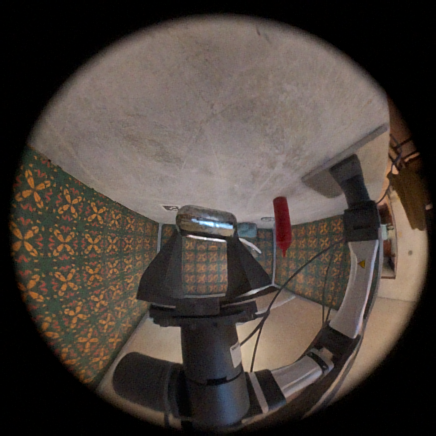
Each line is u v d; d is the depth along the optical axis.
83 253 0.115
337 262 0.361
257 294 2.177
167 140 0.101
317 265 0.523
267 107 0.054
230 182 0.228
